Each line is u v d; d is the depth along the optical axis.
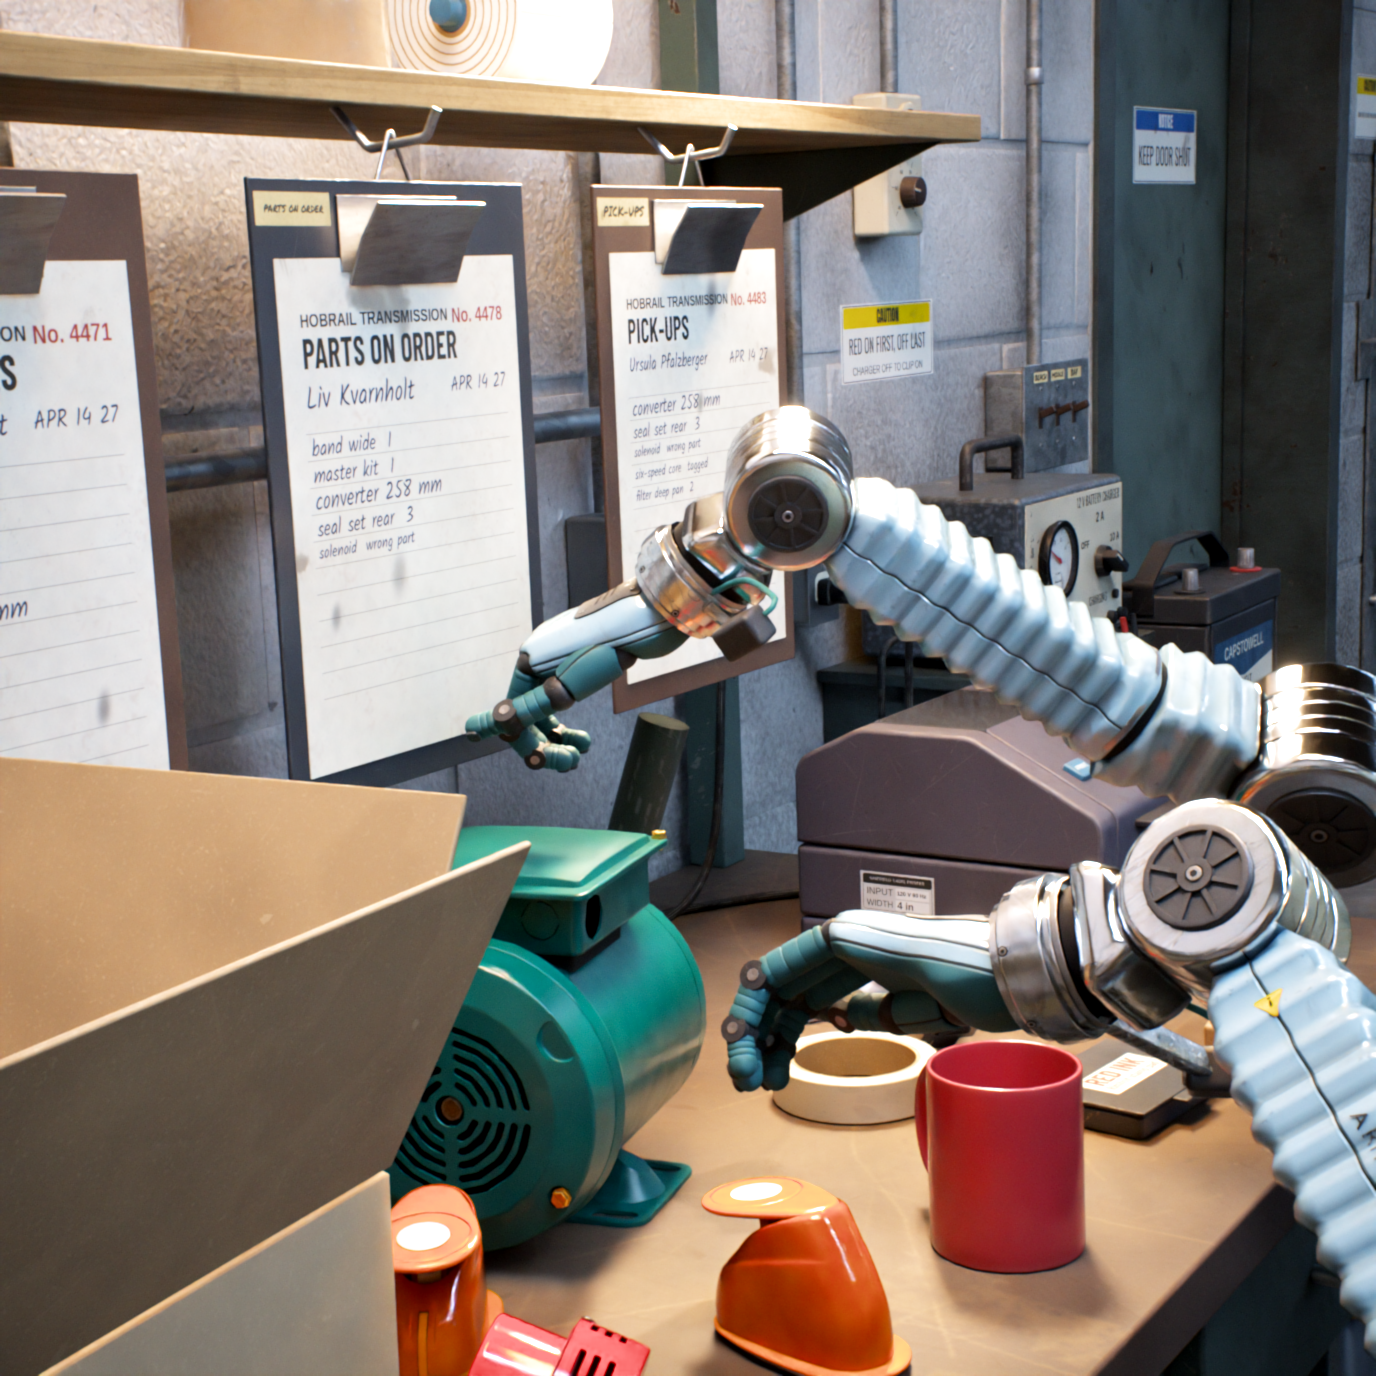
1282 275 3.610
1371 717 1.253
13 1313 0.669
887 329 2.379
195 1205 0.730
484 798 1.855
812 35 2.219
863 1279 1.122
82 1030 0.616
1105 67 2.788
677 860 2.108
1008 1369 1.131
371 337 1.256
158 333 1.529
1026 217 2.607
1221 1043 0.846
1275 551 3.685
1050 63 2.673
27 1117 0.615
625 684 1.485
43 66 1.085
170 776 0.958
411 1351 1.122
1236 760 1.248
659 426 1.499
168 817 0.952
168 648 1.144
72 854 0.968
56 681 1.085
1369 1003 0.843
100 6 1.476
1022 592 1.233
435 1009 0.806
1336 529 3.671
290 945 0.688
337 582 1.244
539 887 1.251
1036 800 1.686
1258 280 3.629
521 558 1.382
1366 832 1.239
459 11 1.497
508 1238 1.245
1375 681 1.277
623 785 1.601
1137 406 3.384
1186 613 2.466
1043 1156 1.224
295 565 1.217
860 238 2.325
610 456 1.455
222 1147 0.723
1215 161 3.575
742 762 2.194
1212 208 3.580
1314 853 1.256
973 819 1.715
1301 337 3.610
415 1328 1.125
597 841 1.315
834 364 2.300
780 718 2.250
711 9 1.971
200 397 1.564
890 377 2.392
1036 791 1.685
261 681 1.634
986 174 2.554
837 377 2.304
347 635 1.254
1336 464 3.648
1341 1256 0.792
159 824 0.953
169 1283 0.746
